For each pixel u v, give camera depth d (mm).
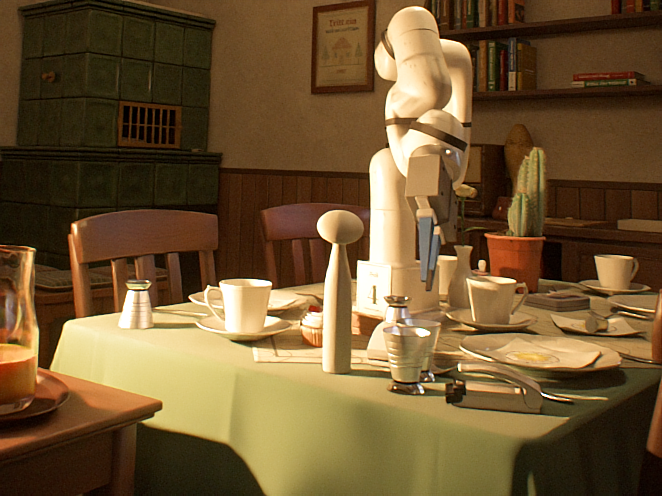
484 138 3580
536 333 1331
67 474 977
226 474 1040
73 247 1512
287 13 4410
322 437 953
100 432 989
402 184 1443
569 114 3341
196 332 1267
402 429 889
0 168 4375
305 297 1624
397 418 895
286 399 997
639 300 1622
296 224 2123
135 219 1652
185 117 4584
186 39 4605
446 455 849
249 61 4564
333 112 4142
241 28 4630
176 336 1234
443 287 1636
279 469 979
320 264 2156
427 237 1125
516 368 1053
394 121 1327
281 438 988
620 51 3230
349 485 924
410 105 1314
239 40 4631
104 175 4032
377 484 902
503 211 3150
